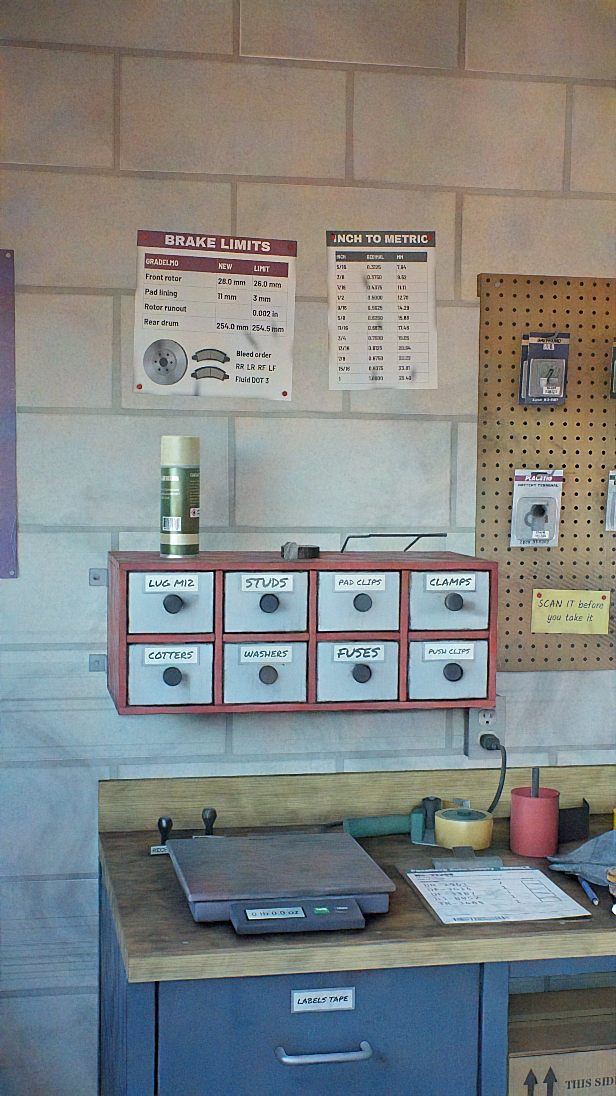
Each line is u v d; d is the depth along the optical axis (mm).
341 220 2620
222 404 2599
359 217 2626
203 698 2351
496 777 2722
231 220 2583
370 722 2693
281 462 2627
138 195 2547
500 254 2682
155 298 2562
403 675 2417
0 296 2508
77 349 2544
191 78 2551
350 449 2650
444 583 2416
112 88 2526
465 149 2657
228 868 2192
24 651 2560
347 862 2233
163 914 2131
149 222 2554
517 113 2672
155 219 2555
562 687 2762
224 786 2621
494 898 2216
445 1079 2089
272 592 2361
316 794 2656
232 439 2609
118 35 2523
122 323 2555
